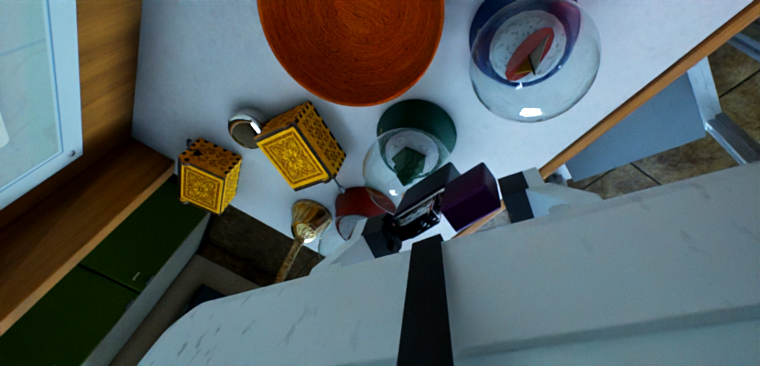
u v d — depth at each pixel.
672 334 0.055
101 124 0.344
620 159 0.936
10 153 0.257
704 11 0.222
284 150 0.321
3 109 0.232
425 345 0.055
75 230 0.324
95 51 0.283
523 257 0.080
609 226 0.077
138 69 0.348
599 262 0.070
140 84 0.359
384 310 0.085
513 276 0.076
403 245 0.423
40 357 1.093
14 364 1.057
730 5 0.218
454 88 0.289
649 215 0.074
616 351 0.057
